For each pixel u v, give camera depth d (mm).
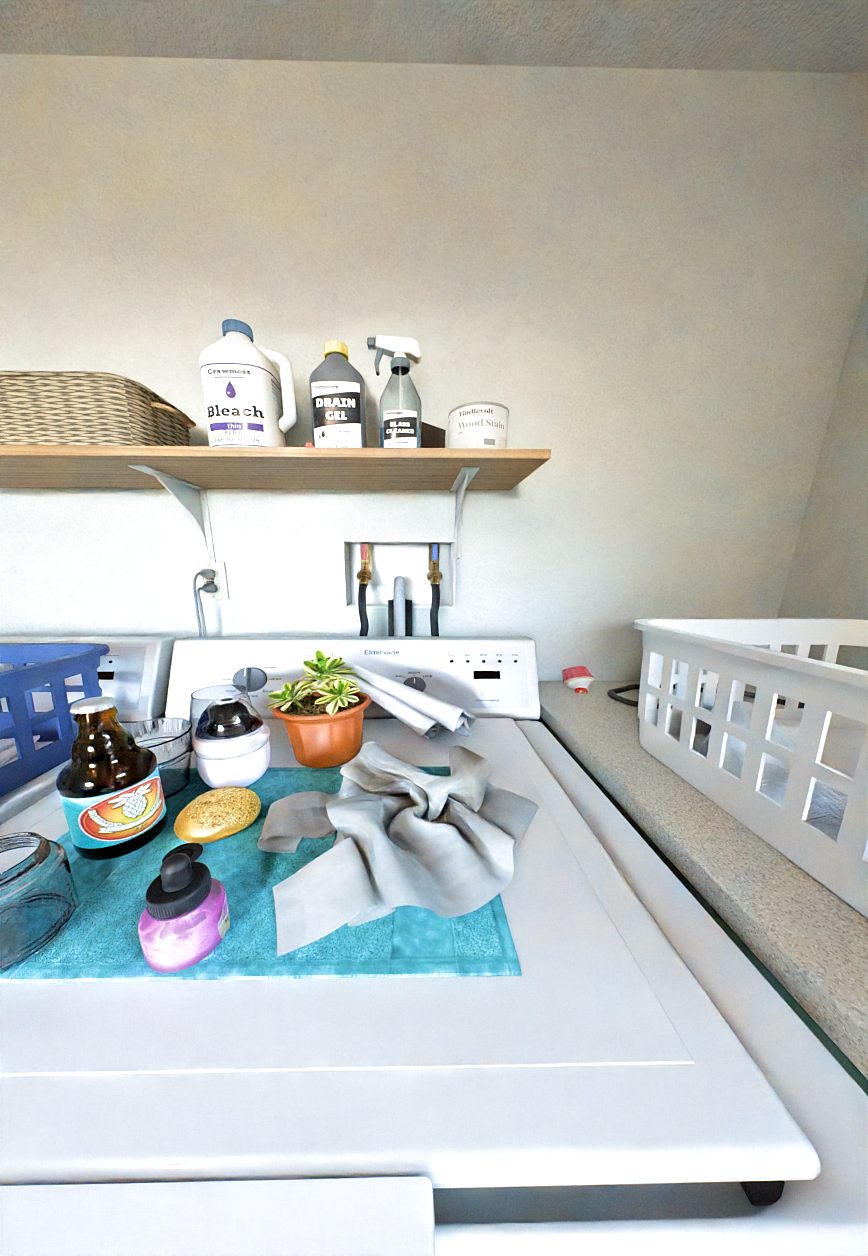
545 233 701
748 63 636
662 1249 151
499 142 666
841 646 769
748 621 581
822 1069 205
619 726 660
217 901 252
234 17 584
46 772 503
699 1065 194
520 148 668
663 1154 165
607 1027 210
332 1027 209
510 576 868
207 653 691
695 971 255
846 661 760
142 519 823
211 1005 220
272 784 441
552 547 852
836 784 307
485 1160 163
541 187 683
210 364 596
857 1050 227
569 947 254
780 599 892
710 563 867
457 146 666
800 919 295
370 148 665
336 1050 199
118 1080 188
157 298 718
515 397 771
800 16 582
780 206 695
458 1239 152
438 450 577
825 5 571
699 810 429
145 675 684
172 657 693
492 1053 198
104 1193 154
